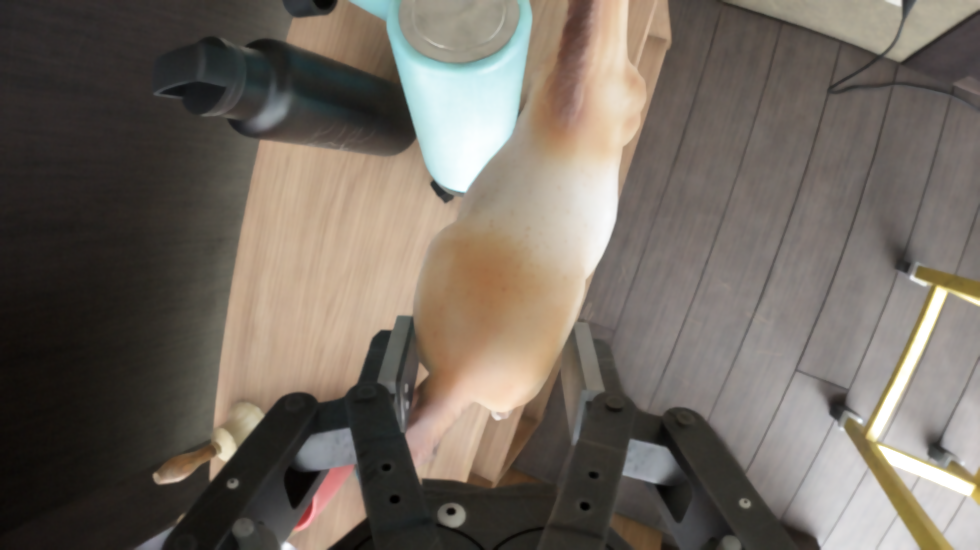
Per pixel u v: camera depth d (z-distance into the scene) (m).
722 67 1.056
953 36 0.707
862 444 0.845
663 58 1.036
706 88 1.073
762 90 1.034
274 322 0.606
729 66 1.051
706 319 1.126
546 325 0.152
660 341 1.164
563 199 0.159
